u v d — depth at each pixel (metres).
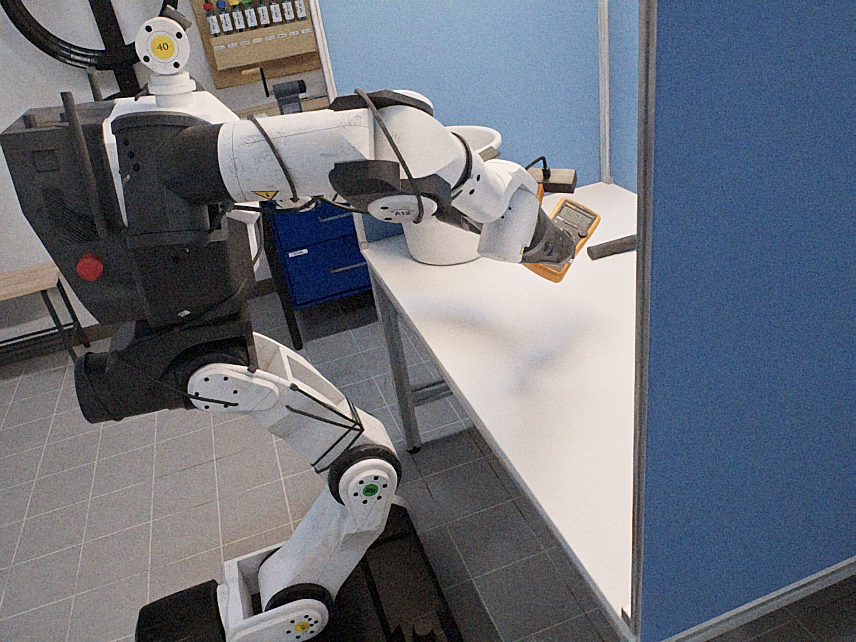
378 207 0.732
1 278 2.880
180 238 0.748
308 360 2.788
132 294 0.951
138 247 0.759
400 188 0.706
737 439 0.628
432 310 1.479
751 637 1.485
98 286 0.931
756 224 0.518
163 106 0.928
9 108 2.711
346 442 1.240
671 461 0.611
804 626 1.488
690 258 0.512
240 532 1.993
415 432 2.148
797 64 0.466
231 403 1.083
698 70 0.443
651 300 0.523
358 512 1.262
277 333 3.030
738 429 0.622
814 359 0.612
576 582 1.676
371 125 0.720
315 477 2.156
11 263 2.971
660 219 0.487
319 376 1.268
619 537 0.874
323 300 2.820
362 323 2.995
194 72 2.865
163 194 0.739
